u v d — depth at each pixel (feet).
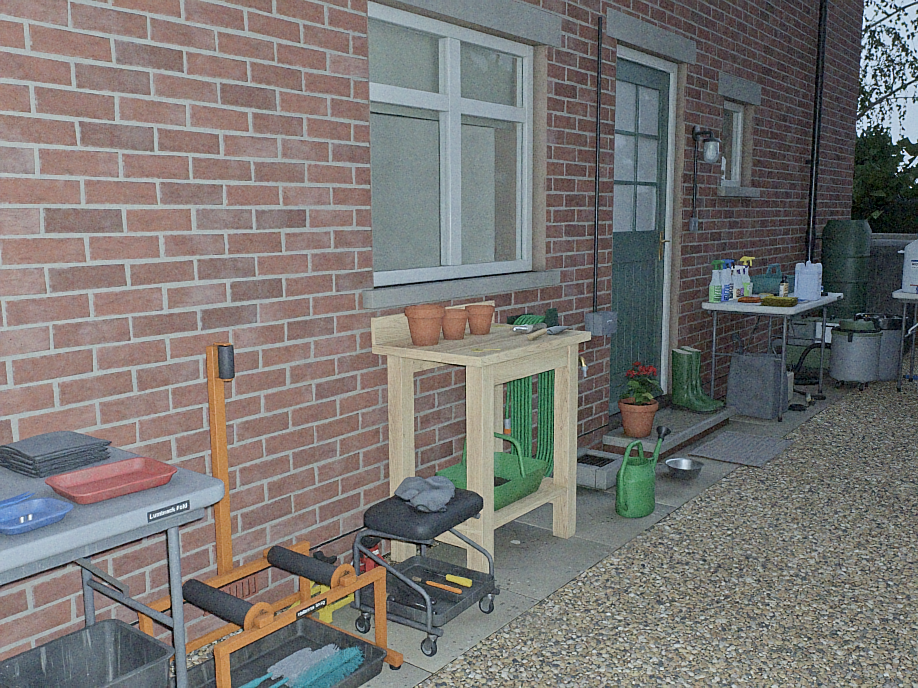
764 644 8.588
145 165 7.735
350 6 9.583
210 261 8.387
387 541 10.902
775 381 17.709
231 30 8.354
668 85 16.947
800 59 22.619
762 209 21.273
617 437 15.142
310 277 9.457
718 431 16.923
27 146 6.900
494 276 12.255
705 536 11.460
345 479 10.188
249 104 8.592
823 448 15.724
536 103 13.072
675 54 16.410
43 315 7.118
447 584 9.208
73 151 7.197
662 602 9.528
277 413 9.254
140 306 7.823
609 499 12.940
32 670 6.081
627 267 16.307
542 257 13.352
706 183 18.240
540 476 10.994
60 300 7.223
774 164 21.683
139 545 8.046
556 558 10.740
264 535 9.259
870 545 11.101
